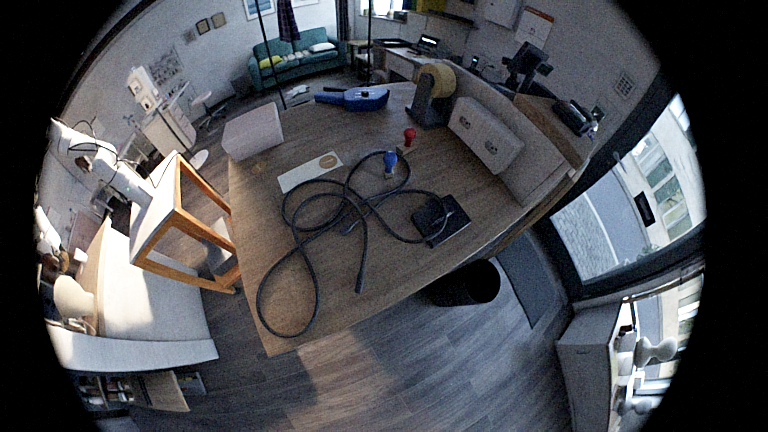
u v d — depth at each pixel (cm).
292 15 71.9
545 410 64.9
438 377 91.9
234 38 137.6
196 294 100.8
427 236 30.5
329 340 101.6
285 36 91.2
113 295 28.2
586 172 69.6
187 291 92.0
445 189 37.0
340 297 28.4
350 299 28.3
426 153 41.0
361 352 99.3
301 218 33.7
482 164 40.8
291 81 232.2
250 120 35.7
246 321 102.3
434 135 44.0
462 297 74.0
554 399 67.7
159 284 66.8
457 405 82.0
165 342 51.0
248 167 38.9
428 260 31.1
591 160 61.7
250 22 128.2
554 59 48.4
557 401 65.6
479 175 39.2
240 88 201.7
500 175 38.9
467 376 90.7
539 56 29.1
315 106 48.9
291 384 87.8
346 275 29.8
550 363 85.2
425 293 114.4
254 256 30.5
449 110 43.6
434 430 74.5
